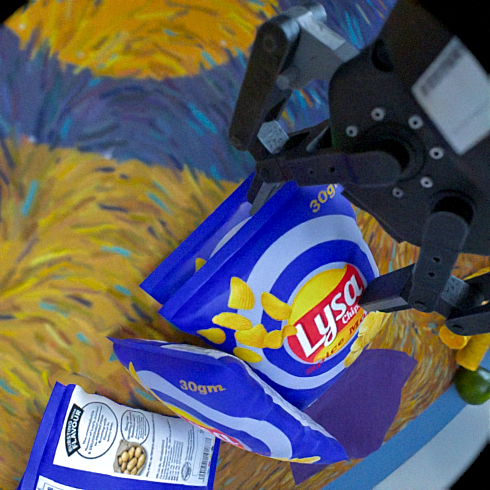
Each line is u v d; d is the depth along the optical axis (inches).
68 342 7.57
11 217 6.48
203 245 7.28
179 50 6.92
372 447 11.28
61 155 6.57
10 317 7.00
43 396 7.73
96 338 7.88
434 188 3.11
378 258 11.57
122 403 8.85
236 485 12.03
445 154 2.73
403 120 2.80
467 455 17.22
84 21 5.94
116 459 7.22
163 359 5.87
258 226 5.77
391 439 16.72
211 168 8.04
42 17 5.54
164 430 8.51
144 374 6.53
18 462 7.85
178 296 5.53
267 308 5.67
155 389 6.46
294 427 6.04
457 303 4.40
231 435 5.91
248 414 5.29
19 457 7.87
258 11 7.34
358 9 8.43
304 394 7.37
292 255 5.60
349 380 12.82
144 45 6.59
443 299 4.48
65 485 6.35
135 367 6.81
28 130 6.15
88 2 5.82
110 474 6.94
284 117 8.47
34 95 6.00
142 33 6.49
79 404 7.53
